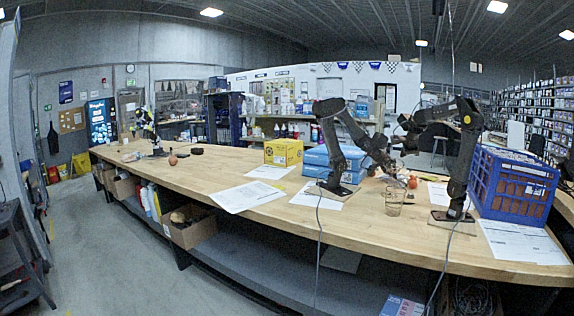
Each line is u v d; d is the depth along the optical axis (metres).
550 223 0.542
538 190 0.549
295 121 3.399
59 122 3.519
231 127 3.954
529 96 3.337
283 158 1.390
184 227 1.420
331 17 8.027
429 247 0.593
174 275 1.498
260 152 1.834
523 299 0.495
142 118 1.403
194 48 6.839
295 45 12.094
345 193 0.962
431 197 0.939
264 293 1.025
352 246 0.678
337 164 0.971
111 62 4.448
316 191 1.015
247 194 0.995
